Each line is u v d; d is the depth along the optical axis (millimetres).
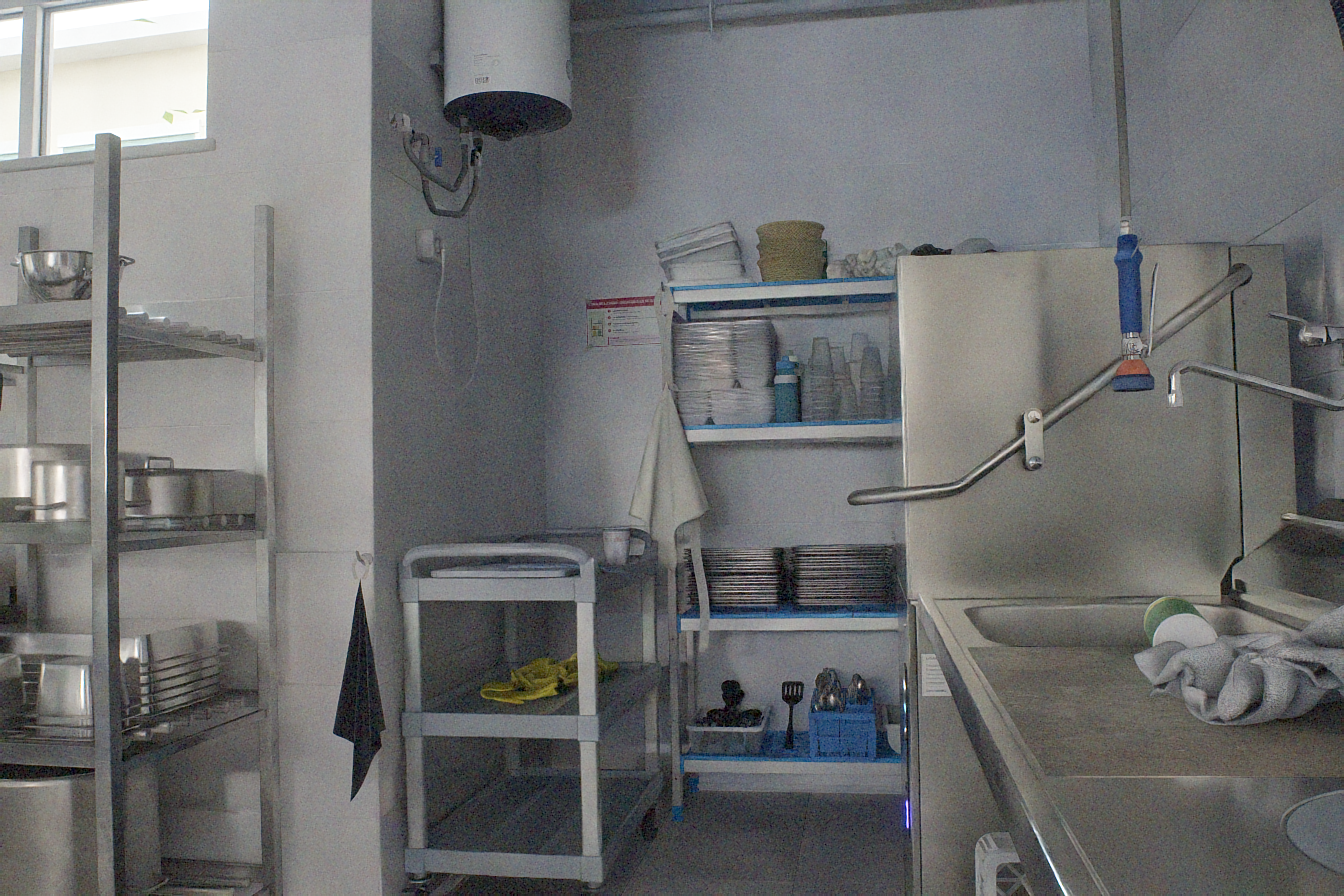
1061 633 1807
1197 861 588
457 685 3007
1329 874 558
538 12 2913
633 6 3989
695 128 3932
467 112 2960
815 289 3449
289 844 2565
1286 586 1681
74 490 2061
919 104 3800
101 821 1952
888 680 3744
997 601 1889
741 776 3817
